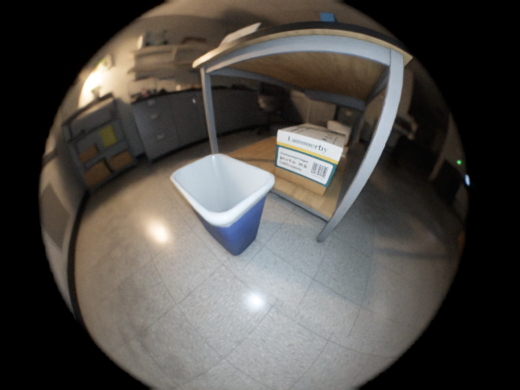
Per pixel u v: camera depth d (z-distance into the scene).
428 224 0.574
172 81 1.343
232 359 0.233
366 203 0.847
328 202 0.547
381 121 0.199
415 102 1.615
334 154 0.427
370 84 0.369
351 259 0.526
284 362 0.220
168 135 1.347
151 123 1.087
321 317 0.346
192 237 0.644
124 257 0.483
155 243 0.590
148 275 0.447
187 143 1.634
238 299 0.427
